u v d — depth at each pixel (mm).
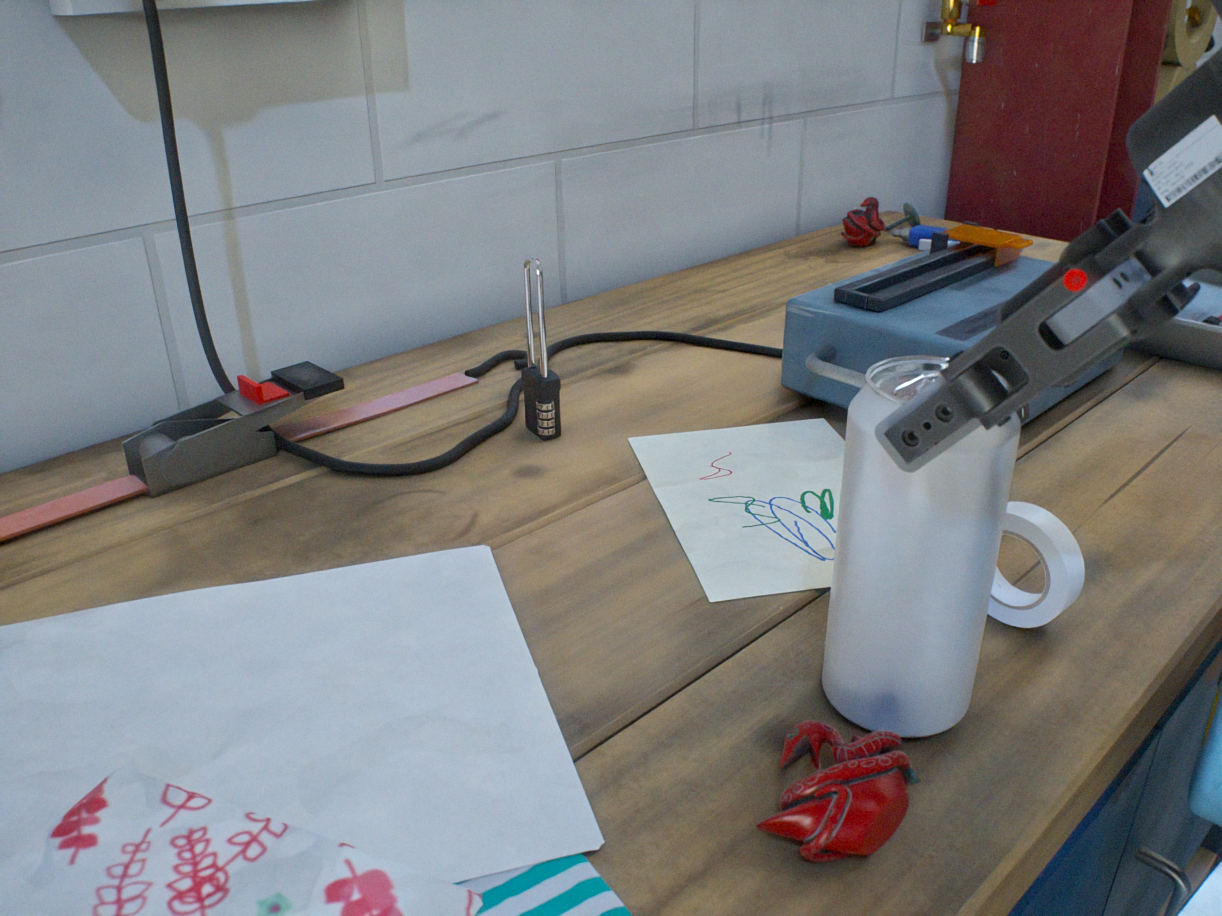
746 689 464
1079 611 513
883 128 1340
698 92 1073
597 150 999
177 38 691
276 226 789
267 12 729
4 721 443
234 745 427
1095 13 1275
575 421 741
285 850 373
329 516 618
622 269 1077
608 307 988
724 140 1126
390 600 530
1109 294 275
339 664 480
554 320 955
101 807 393
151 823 386
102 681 468
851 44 1234
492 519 611
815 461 672
